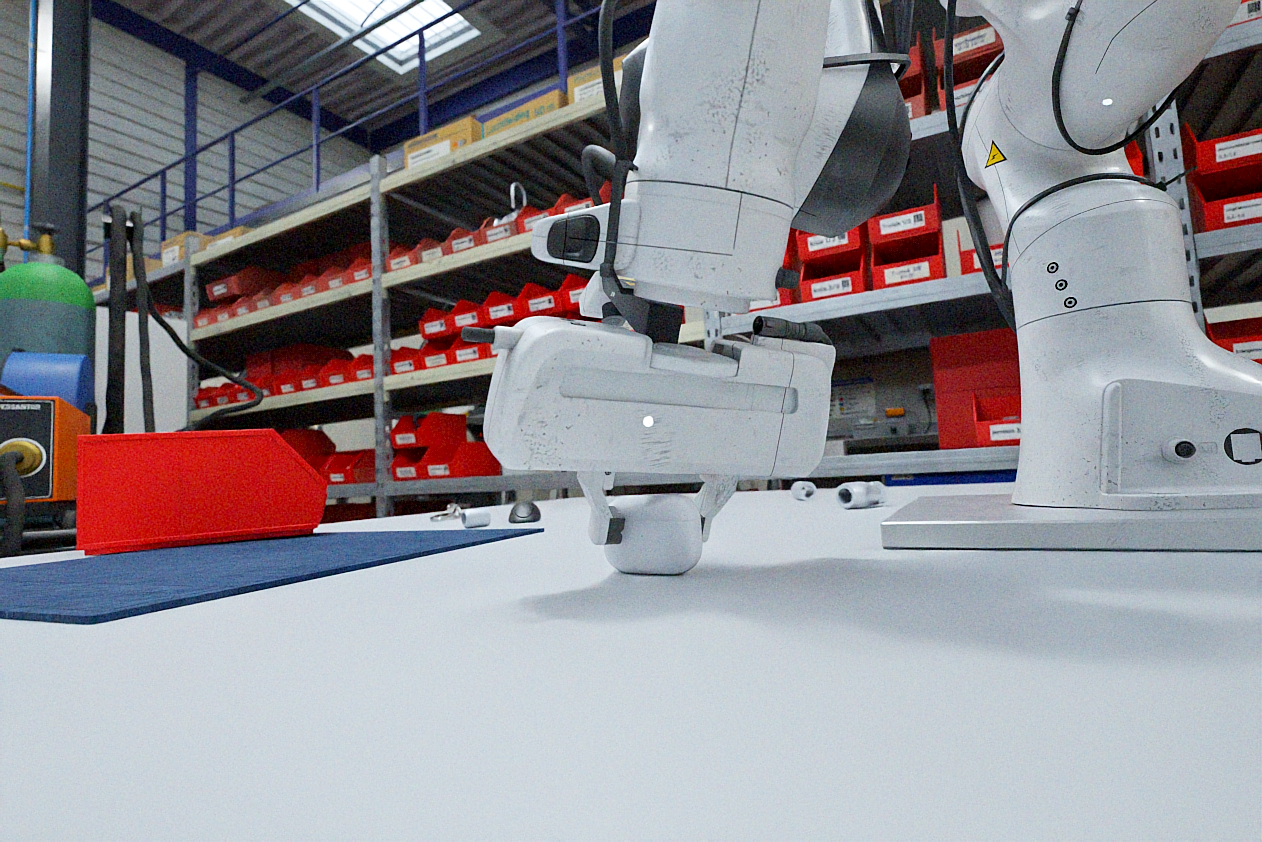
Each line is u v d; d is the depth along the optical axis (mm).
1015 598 260
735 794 116
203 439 719
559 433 320
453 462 2170
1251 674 161
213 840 109
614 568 401
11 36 8466
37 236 3965
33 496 1181
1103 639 198
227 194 10731
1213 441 418
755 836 102
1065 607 241
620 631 240
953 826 102
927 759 125
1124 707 145
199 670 217
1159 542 356
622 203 316
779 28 282
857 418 3368
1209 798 106
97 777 137
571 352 305
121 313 1756
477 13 10184
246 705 178
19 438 1179
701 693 169
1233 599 239
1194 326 447
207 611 326
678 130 299
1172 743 126
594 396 325
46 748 155
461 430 2434
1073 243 467
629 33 10300
